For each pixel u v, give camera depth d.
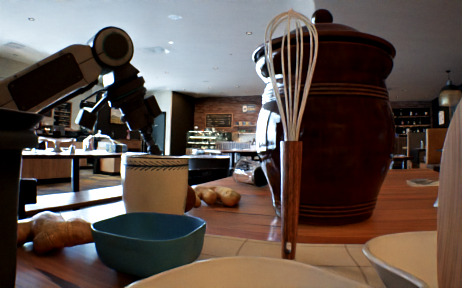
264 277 0.179
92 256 0.277
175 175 0.365
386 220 0.440
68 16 4.763
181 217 0.317
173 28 5.584
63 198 1.798
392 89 8.891
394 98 10.634
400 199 0.605
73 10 4.540
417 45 4.732
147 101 0.478
